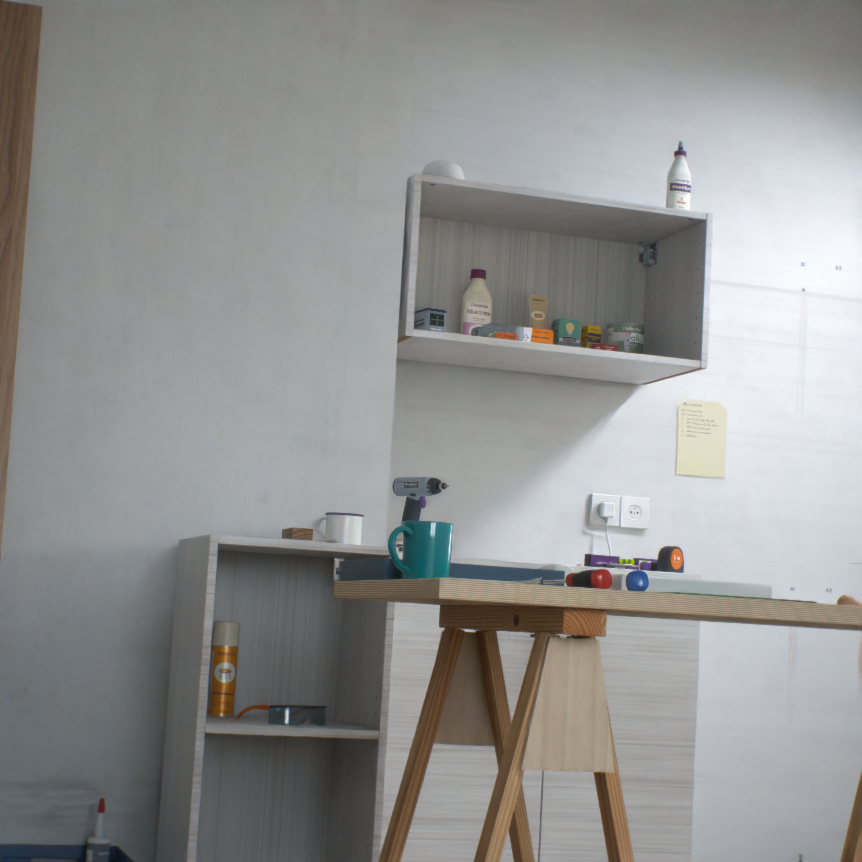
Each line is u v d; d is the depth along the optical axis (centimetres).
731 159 493.8
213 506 397.4
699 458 481.9
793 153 500.1
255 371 403.3
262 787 389.1
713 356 486.4
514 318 466.4
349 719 384.8
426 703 300.6
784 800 480.4
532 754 257.4
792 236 497.5
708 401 484.4
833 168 503.7
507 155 473.1
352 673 385.8
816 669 487.1
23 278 389.2
